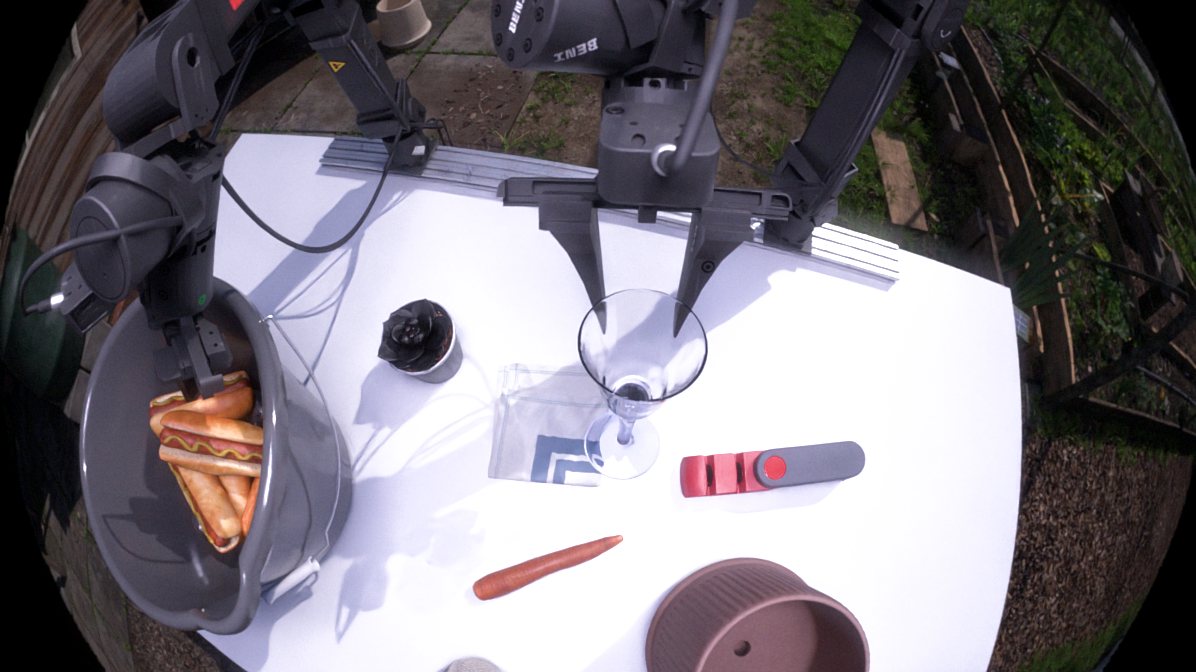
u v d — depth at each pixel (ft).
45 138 2.301
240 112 6.565
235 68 7.245
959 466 1.705
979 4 8.305
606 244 2.121
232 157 2.434
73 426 4.129
